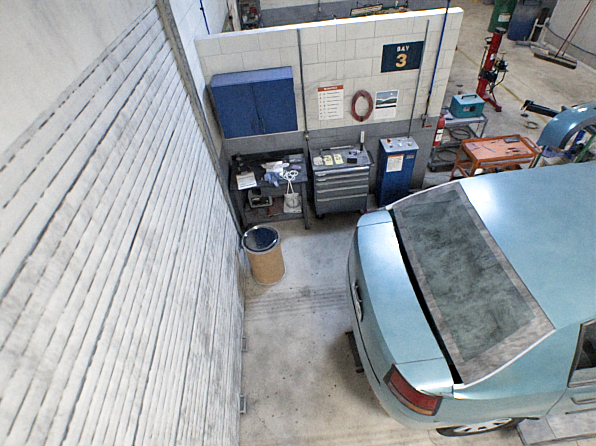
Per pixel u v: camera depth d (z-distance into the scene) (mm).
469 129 5112
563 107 4128
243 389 3191
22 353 925
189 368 2069
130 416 1404
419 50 3527
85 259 1249
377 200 4816
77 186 1248
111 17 1112
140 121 1850
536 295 1737
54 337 1049
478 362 1768
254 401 3107
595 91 6691
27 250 994
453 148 5426
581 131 4887
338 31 3326
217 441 2403
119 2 1180
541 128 5890
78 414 1094
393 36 3403
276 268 3846
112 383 1303
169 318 1896
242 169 4198
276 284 4010
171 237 2077
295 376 3239
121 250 1504
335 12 8731
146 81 1978
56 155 1161
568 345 1657
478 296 2164
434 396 1787
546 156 5298
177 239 2173
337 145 4324
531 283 1778
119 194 1545
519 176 2327
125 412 1363
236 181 4035
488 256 2855
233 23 6313
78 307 1175
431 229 2601
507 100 6680
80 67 912
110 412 1269
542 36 8642
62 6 857
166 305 1875
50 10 809
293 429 2919
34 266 999
